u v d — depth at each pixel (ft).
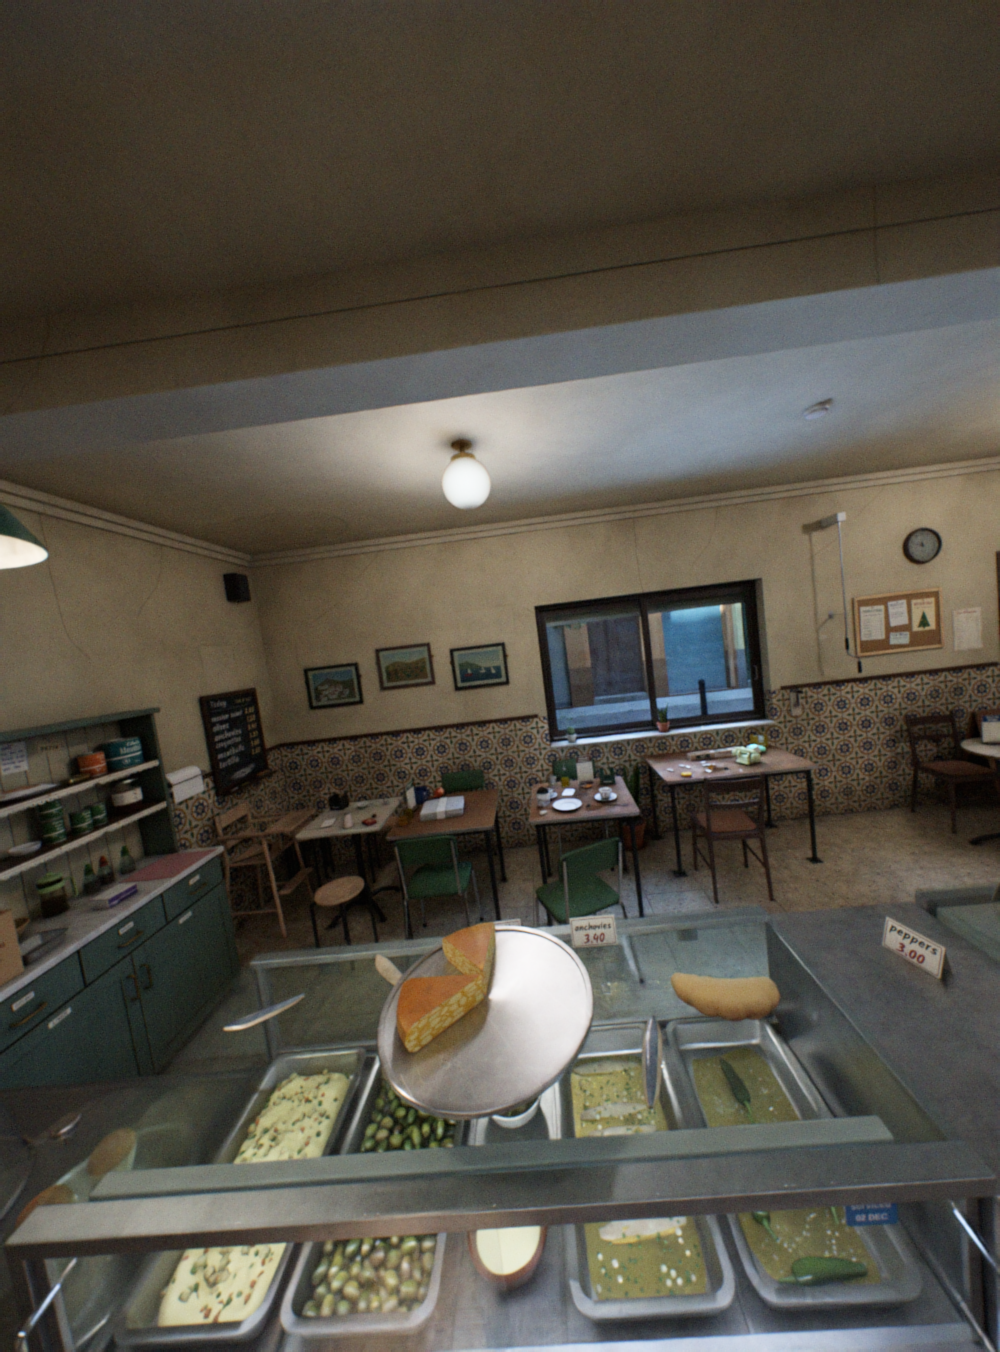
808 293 3.671
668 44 2.562
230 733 10.901
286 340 3.825
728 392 6.614
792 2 2.448
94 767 7.177
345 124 2.756
